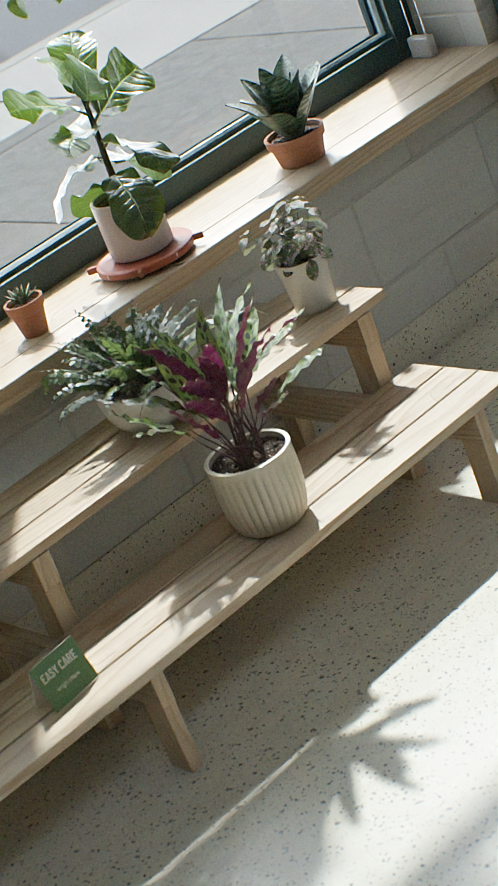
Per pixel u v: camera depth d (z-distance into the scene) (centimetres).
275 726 329.3
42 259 392.1
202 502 397.8
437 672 326.6
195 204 408.9
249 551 339.7
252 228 388.7
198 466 396.8
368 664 336.1
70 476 351.7
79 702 314.7
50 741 307.2
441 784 299.2
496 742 303.7
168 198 410.7
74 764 340.2
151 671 317.0
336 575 366.6
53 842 321.2
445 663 328.2
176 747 324.3
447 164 433.9
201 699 344.8
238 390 333.4
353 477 350.4
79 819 324.6
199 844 307.1
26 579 336.6
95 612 339.5
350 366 420.8
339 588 362.0
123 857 310.9
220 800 315.8
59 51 376.7
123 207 373.2
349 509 341.6
